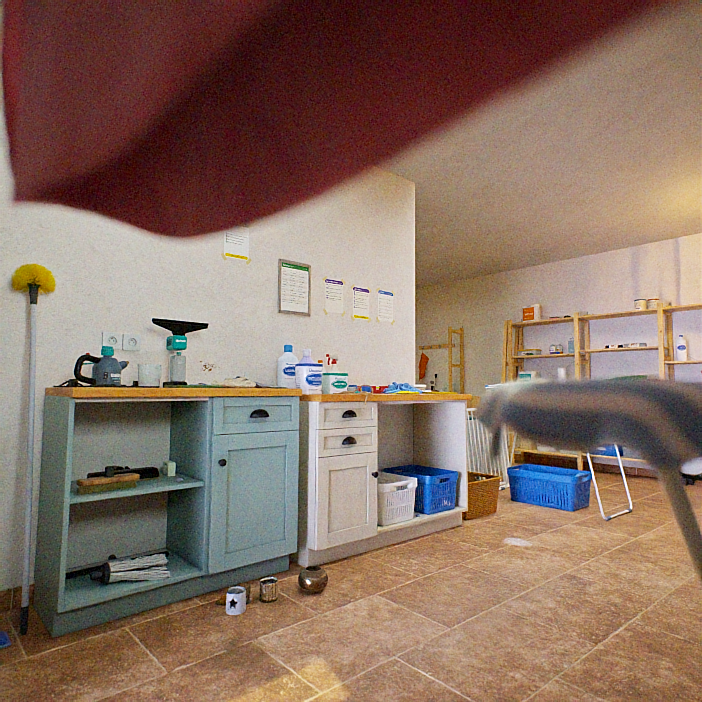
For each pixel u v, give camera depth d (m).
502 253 5.893
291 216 3.109
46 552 1.994
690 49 2.407
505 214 4.591
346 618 1.987
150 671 1.623
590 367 5.878
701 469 5.035
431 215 4.621
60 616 1.860
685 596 2.256
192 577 2.137
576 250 5.764
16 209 2.165
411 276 3.825
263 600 2.125
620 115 2.960
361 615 2.013
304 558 2.553
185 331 2.466
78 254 2.312
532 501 3.983
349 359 3.369
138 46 0.142
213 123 0.261
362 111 0.161
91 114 0.170
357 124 0.163
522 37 0.118
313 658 1.696
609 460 5.674
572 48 0.110
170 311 2.578
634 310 5.268
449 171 3.696
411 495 3.026
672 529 3.335
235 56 0.241
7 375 2.115
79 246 2.316
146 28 0.138
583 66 2.517
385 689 1.527
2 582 2.076
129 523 2.375
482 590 2.275
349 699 1.478
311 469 2.547
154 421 2.471
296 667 1.642
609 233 5.145
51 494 1.991
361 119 0.162
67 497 1.845
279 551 2.400
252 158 0.225
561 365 6.136
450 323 7.426
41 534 2.079
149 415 2.457
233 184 0.238
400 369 3.695
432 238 5.320
